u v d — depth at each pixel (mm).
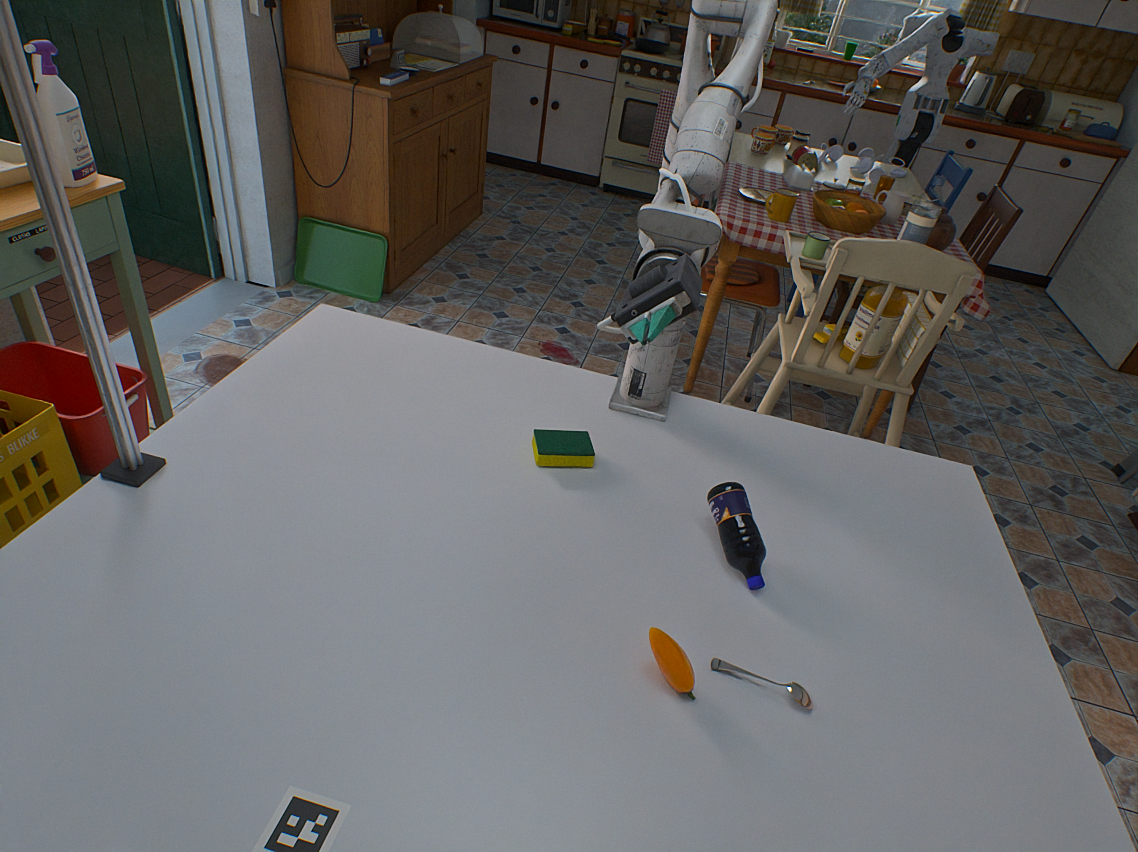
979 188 4370
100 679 764
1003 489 2633
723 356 3161
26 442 1559
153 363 1858
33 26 2613
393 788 717
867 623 1002
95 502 965
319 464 1097
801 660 930
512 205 4377
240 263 2984
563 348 2994
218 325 2721
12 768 680
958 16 3668
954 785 818
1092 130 4140
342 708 778
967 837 770
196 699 762
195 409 1160
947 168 3171
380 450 1147
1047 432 3046
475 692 819
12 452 1530
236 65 2529
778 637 956
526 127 4793
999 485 2651
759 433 1364
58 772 683
